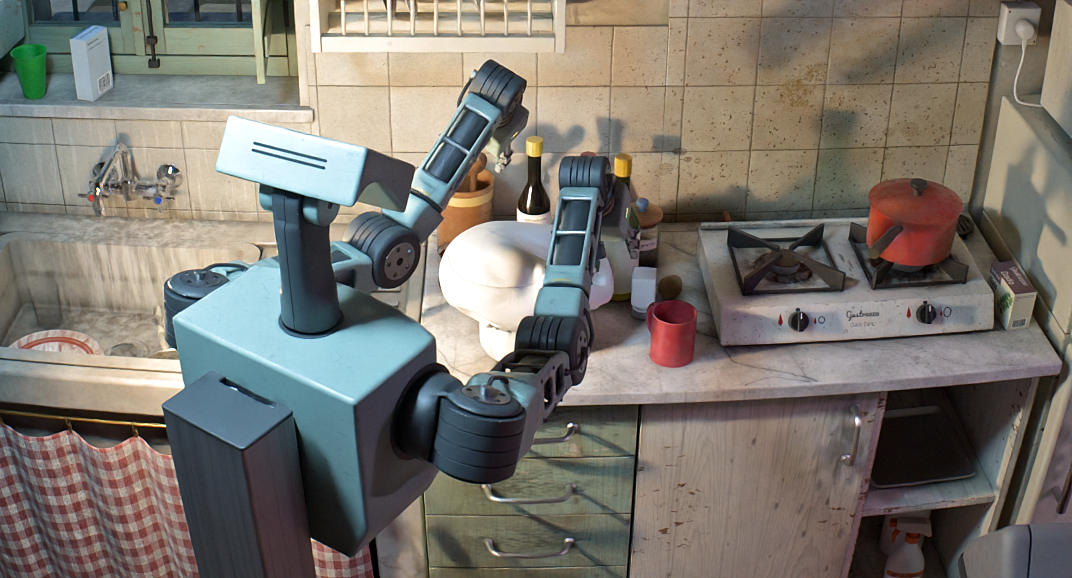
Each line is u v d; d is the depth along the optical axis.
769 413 2.224
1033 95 2.628
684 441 2.237
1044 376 2.322
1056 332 2.283
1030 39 2.581
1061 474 2.293
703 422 2.223
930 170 2.713
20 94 2.596
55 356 2.150
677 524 2.311
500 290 2.118
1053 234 2.329
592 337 1.736
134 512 2.215
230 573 1.400
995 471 2.403
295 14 2.532
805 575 2.386
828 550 2.363
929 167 2.710
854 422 2.245
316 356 1.404
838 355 2.247
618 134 2.643
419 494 1.532
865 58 2.612
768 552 2.354
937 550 2.702
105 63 2.613
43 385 2.103
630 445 2.233
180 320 1.456
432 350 1.449
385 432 1.390
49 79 2.678
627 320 2.362
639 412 2.235
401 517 2.287
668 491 2.279
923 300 2.285
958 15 2.590
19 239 2.531
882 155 2.693
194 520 1.400
